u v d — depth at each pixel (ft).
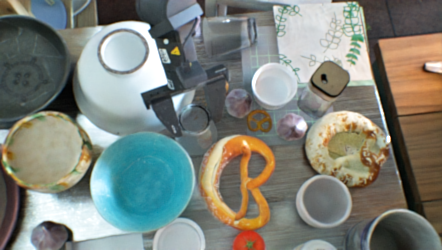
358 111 2.762
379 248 2.471
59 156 2.497
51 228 2.345
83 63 2.487
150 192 2.477
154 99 2.193
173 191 2.459
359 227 2.303
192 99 2.748
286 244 2.484
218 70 2.257
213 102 2.319
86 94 2.515
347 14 2.975
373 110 2.767
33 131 2.441
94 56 2.447
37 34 2.708
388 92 2.924
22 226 2.468
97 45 2.472
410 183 2.765
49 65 2.730
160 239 2.413
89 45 2.514
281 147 2.667
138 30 2.516
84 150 2.278
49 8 4.381
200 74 1.934
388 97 2.932
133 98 2.426
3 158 2.247
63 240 2.375
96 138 2.644
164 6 1.838
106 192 2.386
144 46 2.445
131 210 2.413
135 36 2.446
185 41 1.858
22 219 2.480
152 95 2.155
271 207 2.548
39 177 2.397
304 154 2.658
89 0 5.643
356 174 2.557
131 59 2.408
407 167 2.779
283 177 2.607
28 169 2.399
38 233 2.329
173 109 2.237
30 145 2.443
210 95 2.286
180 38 1.943
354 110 2.763
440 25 6.262
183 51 1.856
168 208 2.386
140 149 2.487
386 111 3.069
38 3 4.394
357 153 2.621
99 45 2.393
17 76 2.702
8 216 2.459
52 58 2.728
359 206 2.569
